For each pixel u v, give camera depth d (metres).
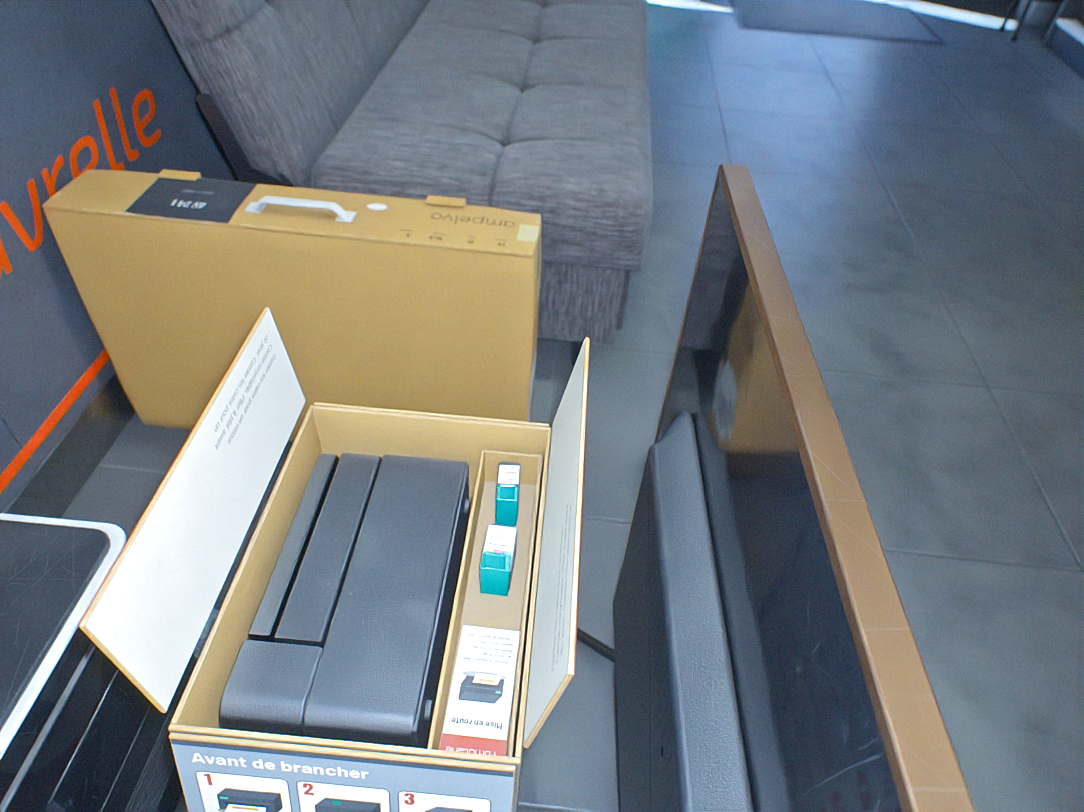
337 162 1.207
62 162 1.089
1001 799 0.943
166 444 1.291
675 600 0.613
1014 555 1.225
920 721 0.311
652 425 1.396
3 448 1.033
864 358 1.581
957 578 1.185
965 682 1.056
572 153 1.272
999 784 0.957
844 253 1.888
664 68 2.776
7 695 0.534
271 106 1.145
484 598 0.658
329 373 1.189
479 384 1.177
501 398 1.193
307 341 1.147
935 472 1.351
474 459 0.748
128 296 1.117
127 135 1.236
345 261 1.038
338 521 0.655
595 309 1.343
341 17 1.421
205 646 0.533
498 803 0.501
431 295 1.066
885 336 1.642
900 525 1.257
